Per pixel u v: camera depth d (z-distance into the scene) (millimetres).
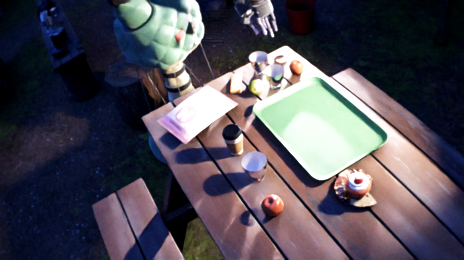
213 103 1416
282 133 1342
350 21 3112
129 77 2322
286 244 1063
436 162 1541
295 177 1212
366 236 1040
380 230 1044
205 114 1381
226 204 1182
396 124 1716
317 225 1088
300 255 1034
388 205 1093
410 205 1079
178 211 1620
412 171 1158
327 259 1014
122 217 1589
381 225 1054
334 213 1106
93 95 2933
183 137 1355
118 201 1651
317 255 1026
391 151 1223
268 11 1409
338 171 1196
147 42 1580
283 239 1075
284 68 1585
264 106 1442
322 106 1402
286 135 1333
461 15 3045
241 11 1547
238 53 2994
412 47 2770
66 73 2677
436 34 2756
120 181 2291
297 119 1376
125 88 2275
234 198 1193
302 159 1253
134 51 1672
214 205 1186
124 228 1551
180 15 1611
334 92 1428
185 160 1326
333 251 1027
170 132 1429
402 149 1221
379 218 1073
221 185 1233
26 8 4965
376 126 1281
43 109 2944
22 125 2859
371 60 2721
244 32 3195
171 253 1446
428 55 2686
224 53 3022
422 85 2478
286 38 3045
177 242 1799
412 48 2763
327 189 1165
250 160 1217
